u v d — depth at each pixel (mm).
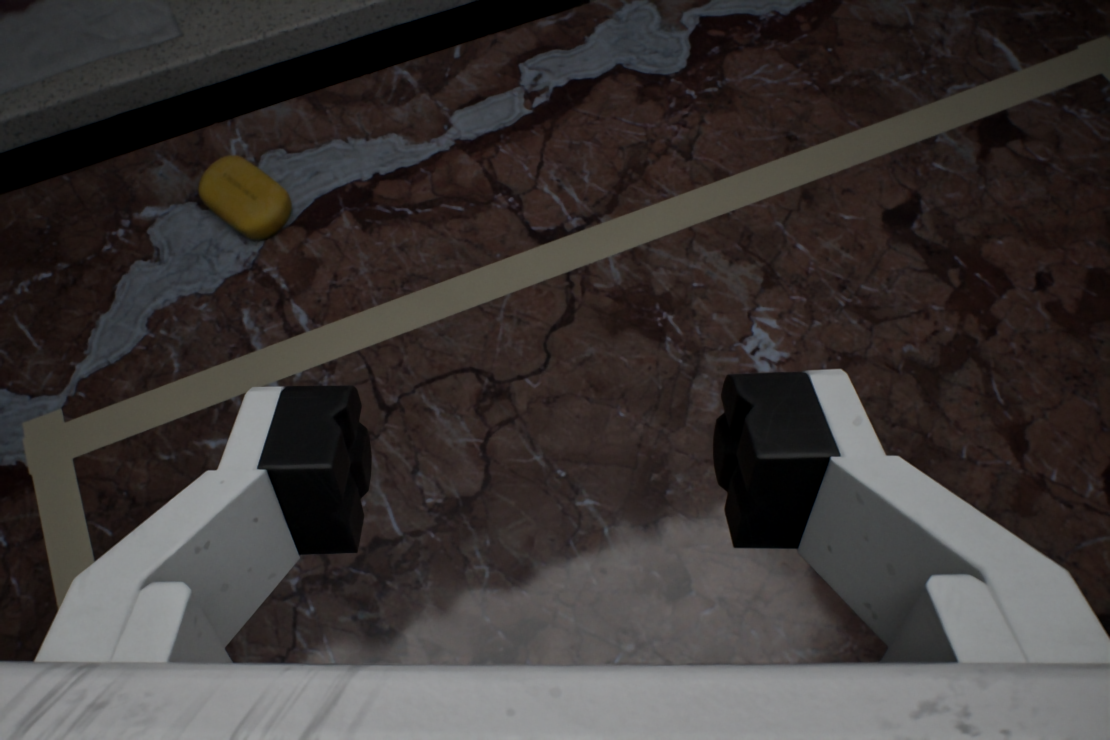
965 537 78
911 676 61
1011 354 628
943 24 762
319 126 740
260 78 1433
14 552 595
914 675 61
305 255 686
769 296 655
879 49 753
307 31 763
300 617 569
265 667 67
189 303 672
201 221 704
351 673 65
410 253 683
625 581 571
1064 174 691
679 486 596
